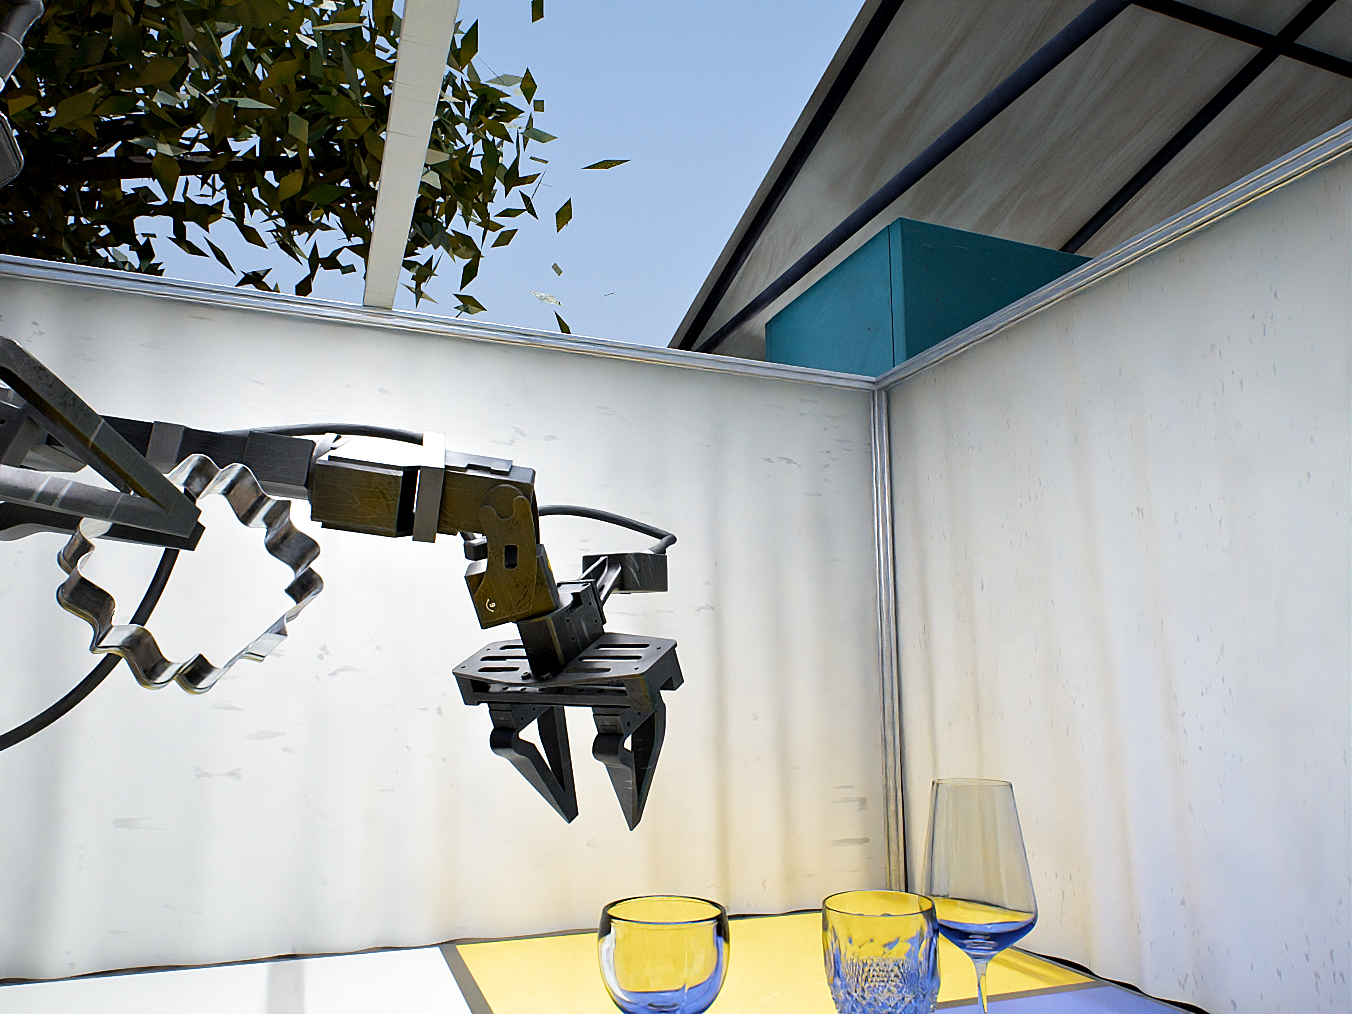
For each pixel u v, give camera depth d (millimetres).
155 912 1035
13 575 1038
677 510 1340
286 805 1099
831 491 1435
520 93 5706
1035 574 1152
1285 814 843
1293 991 826
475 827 1169
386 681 1161
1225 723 901
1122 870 1000
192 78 5566
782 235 2529
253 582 1123
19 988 948
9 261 1061
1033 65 1495
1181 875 938
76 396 299
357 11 3964
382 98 4482
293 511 1156
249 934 1057
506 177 4730
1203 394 950
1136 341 1026
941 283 1931
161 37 4392
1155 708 979
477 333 1243
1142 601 1002
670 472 1347
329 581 1153
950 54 2061
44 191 4039
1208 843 902
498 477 523
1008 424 1217
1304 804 825
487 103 4765
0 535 345
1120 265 1035
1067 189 2461
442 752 1163
